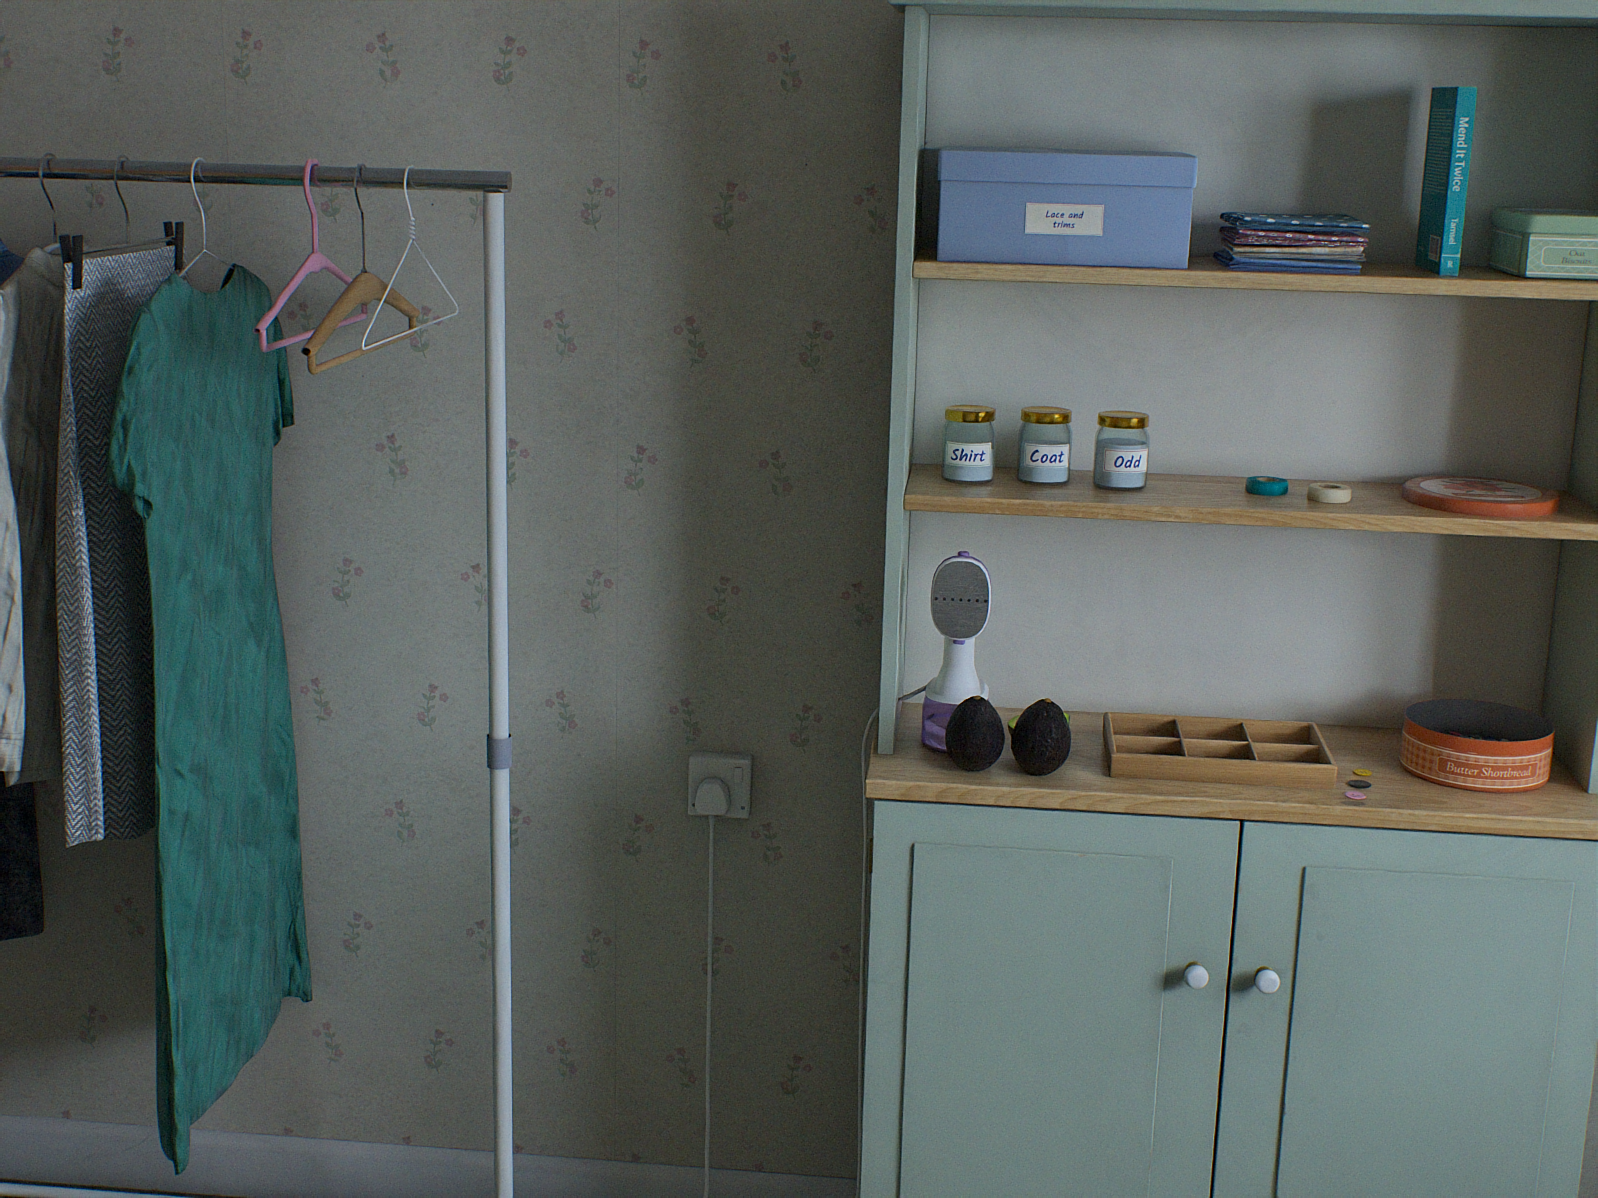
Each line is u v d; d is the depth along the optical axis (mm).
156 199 2730
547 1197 3007
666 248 2675
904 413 2426
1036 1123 2518
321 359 2759
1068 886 2441
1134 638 2698
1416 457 2604
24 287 2379
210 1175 3058
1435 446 2598
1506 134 2500
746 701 2810
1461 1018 2428
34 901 2919
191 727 2479
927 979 2488
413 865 2921
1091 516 2437
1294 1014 2449
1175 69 2523
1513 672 2656
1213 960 2448
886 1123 2544
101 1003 3026
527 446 2757
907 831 2450
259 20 2660
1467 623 2647
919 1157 2545
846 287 2662
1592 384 2510
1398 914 2406
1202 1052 2477
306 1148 3035
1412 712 2575
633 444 2741
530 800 2878
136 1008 3022
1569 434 2577
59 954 3014
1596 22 2327
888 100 2601
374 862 2926
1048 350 2620
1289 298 2574
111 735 2467
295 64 2668
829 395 2698
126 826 2500
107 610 2434
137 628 2530
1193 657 2696
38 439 2431
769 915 2882
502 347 2442
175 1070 2453
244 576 2639
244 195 2716
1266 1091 2481
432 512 2793
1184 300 2588
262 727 2706
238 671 2637
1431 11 2241
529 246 2693
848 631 2772
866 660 2779
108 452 2276
